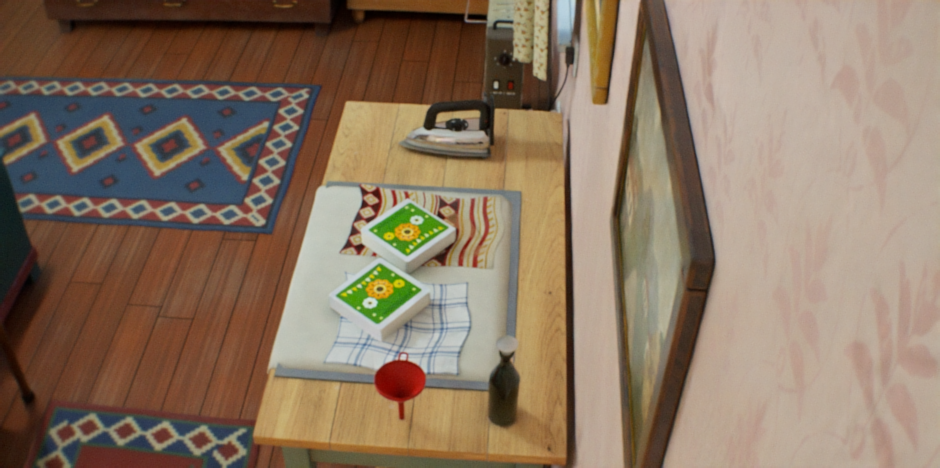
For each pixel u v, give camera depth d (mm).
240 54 4455
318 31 4570
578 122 2409
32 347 3069
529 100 4205
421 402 1990
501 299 2208
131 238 3484
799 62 552
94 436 2809
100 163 3811
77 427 2830
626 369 1140
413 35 4604
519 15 2558
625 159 1271
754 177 651
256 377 3014
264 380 3006
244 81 4280
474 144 2580
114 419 2861
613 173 1548
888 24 412
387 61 4421
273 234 3517
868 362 421
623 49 1486
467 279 2252
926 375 357
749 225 659
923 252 368
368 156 2607
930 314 358
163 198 3651
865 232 435
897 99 401
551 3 4678
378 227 2315
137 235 3497
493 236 2364
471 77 4333
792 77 566
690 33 915
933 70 363
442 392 2011
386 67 4382
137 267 3370
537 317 2177
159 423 2858
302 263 2282
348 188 2494
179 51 4476
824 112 503
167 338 3123
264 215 3588
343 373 2036
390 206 2440
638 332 1083
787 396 544
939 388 344
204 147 3898
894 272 397
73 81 4273
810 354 507
